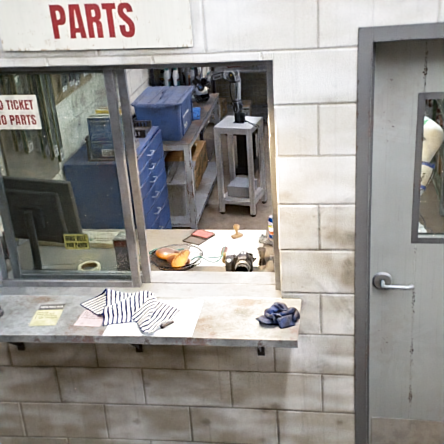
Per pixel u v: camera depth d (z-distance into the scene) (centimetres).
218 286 319.9
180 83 725.0
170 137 559.7
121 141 295.5
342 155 277.9
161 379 334.2
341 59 262.8
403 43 272.5
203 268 351.8
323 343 314.0
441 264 307.4
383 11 254.3
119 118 292.9
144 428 347.3
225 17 262.5
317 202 287.1
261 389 328.6
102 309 307.6
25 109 296.7
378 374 334.5
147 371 333.5
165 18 264.3
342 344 312.8
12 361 341.8
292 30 261.0
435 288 312.4
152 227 518.6
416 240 304.1
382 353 329.6
